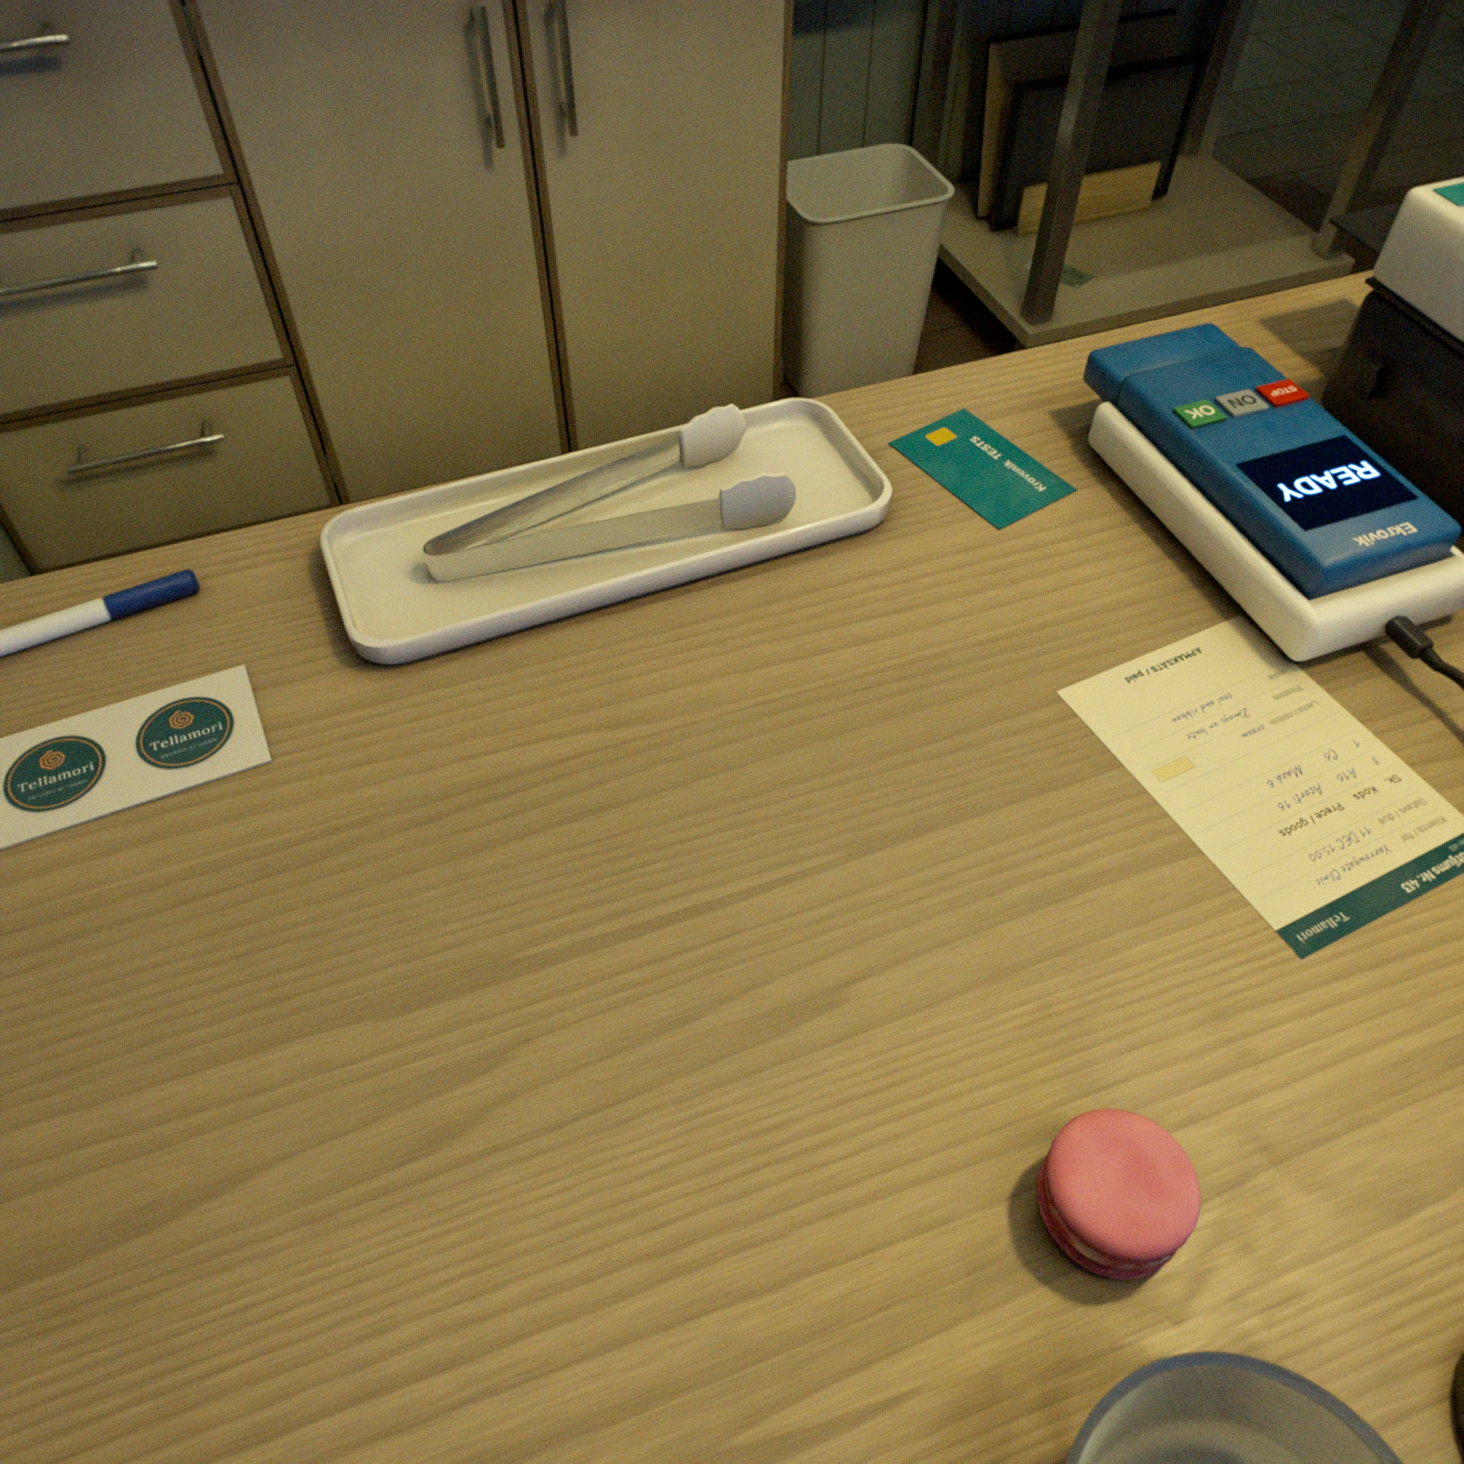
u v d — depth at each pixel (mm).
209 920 452
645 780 495
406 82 1432
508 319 1701
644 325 1788
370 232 1544
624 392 1860
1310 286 743
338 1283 369
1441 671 511
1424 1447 341
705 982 435
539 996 432
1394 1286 369
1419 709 520
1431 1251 375
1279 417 577
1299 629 519
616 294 1734
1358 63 3164
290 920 452
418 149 1492
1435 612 540
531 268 1658
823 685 529
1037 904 457
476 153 1520
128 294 1492
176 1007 429
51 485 1635
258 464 1724
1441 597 532
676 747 506
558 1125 401
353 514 581
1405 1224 381
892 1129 400
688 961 441
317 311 1594
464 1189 388
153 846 474
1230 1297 367
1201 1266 373
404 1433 343
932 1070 414
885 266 2005
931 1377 353
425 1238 378
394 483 1829
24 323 1472
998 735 510
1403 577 530
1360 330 612
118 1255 375
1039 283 2057
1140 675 532
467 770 498
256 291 1546
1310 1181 389
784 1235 378
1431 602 532
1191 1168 365
